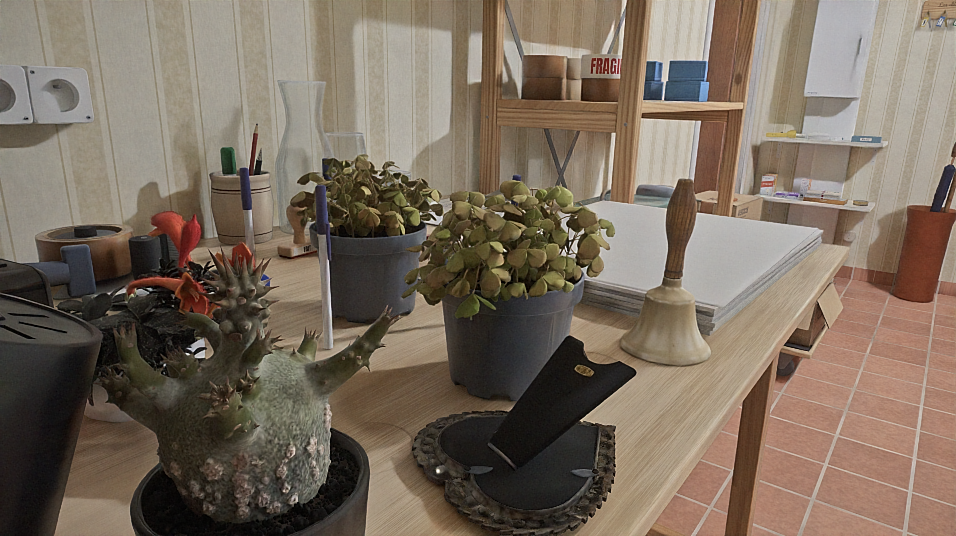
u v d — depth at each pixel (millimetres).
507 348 464
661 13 2239
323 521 228
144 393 218
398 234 612
